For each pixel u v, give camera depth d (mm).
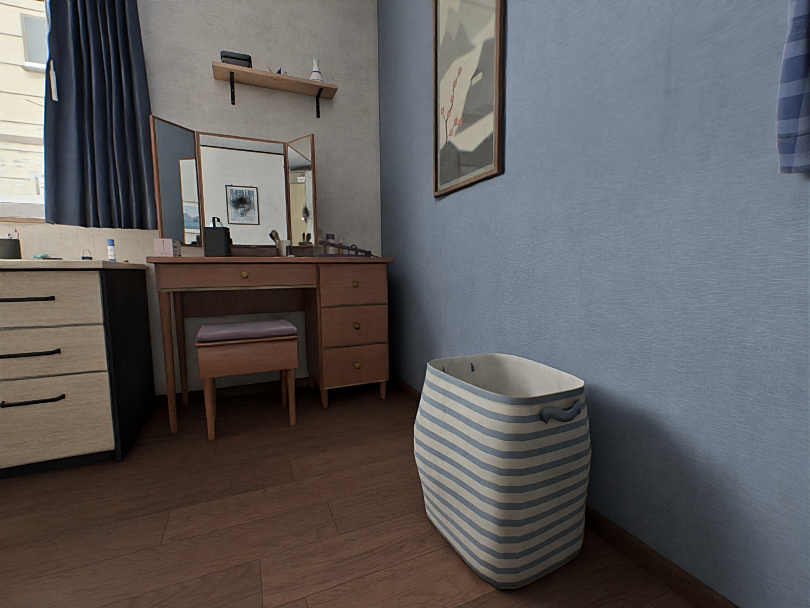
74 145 1569
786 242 593
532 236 1104
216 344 1440
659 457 794
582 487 835
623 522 879
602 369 910
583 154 929
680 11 715
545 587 787
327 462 1310
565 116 973
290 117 2012
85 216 1669
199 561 868
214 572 836
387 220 2168
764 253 618
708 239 691
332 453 1374
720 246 674
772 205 606
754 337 636
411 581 806
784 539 614
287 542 926
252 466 1288
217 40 1845
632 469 852
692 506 739
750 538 656
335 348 1787
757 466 641
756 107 619
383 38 2085
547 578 810
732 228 657
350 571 834
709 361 700
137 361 1586
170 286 1490
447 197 1538
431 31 1591
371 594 775
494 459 755
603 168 880
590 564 847
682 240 732
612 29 843
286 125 2007
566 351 1009
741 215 644
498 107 1183
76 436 1256
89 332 1245
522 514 752
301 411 1788
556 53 990
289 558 874
